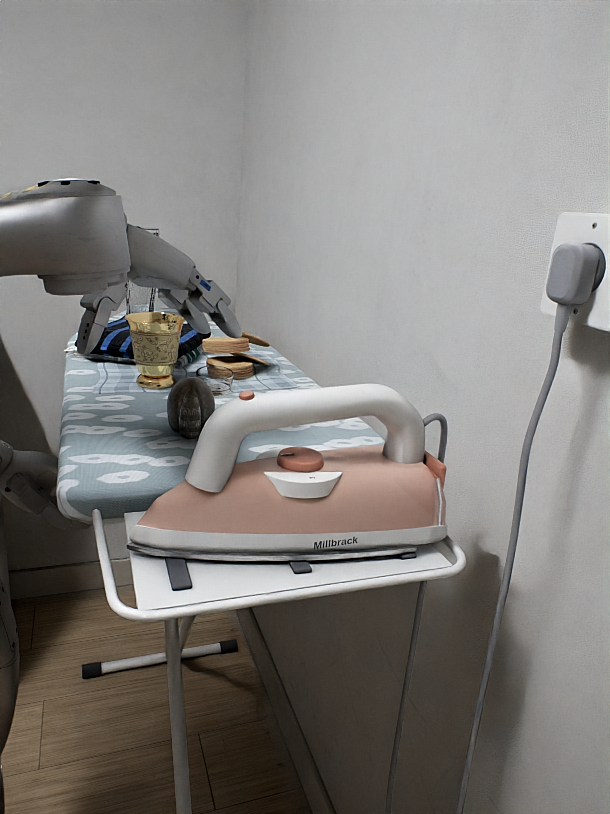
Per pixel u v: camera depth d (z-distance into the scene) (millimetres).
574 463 547
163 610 443
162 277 608
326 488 514
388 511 529
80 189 403
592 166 516
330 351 1076
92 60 1427
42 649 1597
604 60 502
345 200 993
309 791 1235
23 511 1713
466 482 703
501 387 638
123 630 1689
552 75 556
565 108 543
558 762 580
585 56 520
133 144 1510
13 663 817
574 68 532
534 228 584
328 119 1048
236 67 1532
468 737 719
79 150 1476
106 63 1438
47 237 391
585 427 533
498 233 634
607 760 525
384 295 877
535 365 589
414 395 807
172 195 1578
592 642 535
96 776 1265
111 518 587
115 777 1266
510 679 642
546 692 592
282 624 1408
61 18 1382
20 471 855
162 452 674
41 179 1469
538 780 608
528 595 611
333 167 1035
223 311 665
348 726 1060
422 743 821
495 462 652
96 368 972
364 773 1004
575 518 548
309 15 1114
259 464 531
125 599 1818
